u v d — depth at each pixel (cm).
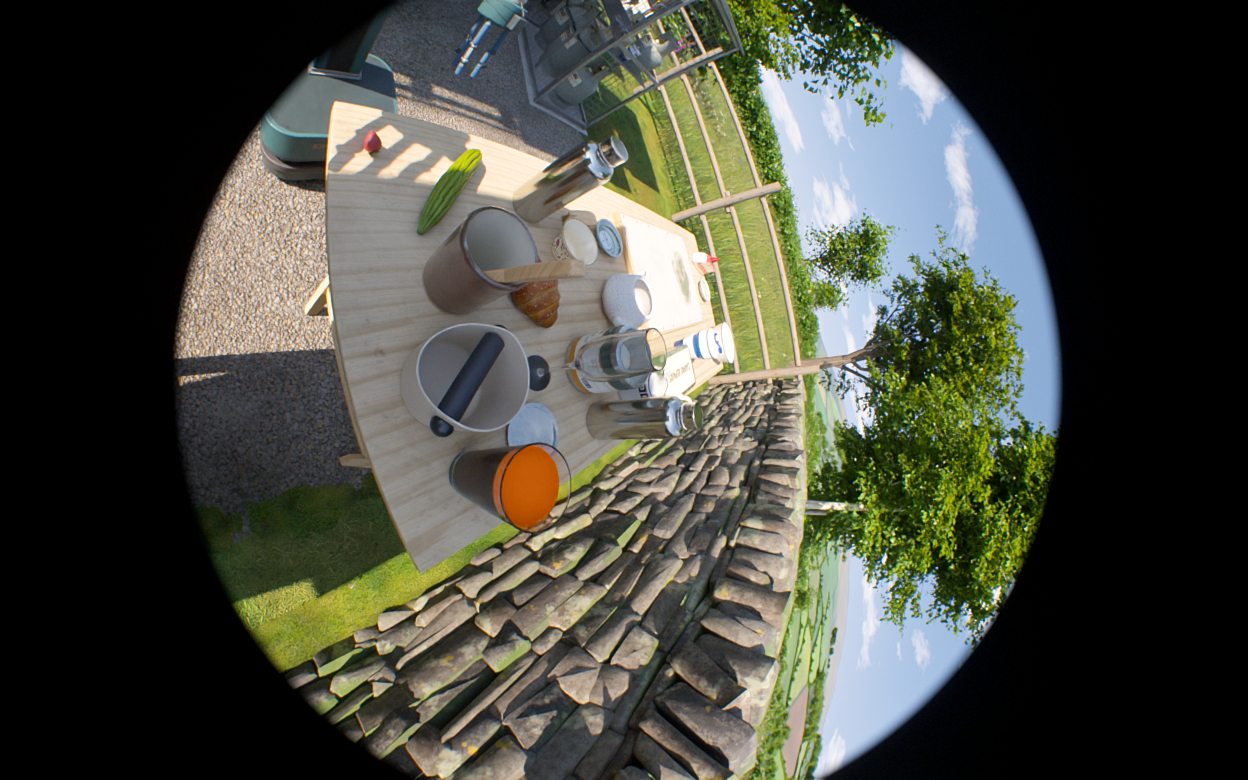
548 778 33.6
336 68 44.5
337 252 24.7
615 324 61.5
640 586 91.0
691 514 129.7
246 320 51.6
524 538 120.1
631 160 261.4
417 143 31.7
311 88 42.0
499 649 65.9
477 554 107.0
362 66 49.5
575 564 104.2
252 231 50.4
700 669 54.7
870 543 320.7
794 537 95.8
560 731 45.0
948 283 876.7
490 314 42.0
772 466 152.8
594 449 57.6
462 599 84.4
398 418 30.1
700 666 55.4
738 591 78.4
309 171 57.5
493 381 37.1
